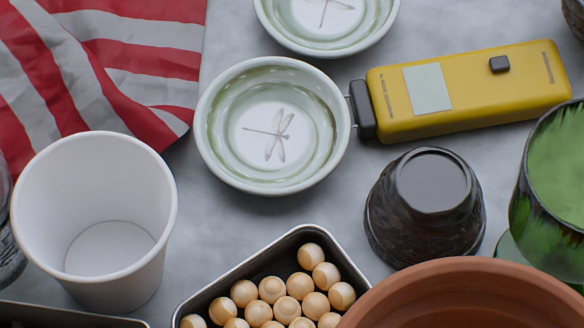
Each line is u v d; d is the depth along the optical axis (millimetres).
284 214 817
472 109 823
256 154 826
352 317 638
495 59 833
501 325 683
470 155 836
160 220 771
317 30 866
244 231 812
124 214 800
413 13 882
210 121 829
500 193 824
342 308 778
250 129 834
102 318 724
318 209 819
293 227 813
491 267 651
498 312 675
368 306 642
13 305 727
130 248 798
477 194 773
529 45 844
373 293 643
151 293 784
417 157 774
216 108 834
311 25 868
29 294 794
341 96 827
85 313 721
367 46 844
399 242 777
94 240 800
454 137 841
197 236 811
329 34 864
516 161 834
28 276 799
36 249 736
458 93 828
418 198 763
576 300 642
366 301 641
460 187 766
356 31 864
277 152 826
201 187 825
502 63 832
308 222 815
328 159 814
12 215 713
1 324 747
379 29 850
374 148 838
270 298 778
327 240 787
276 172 820
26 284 797
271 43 871
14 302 724
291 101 842
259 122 836
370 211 795
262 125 835
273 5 871
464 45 871
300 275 781
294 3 875
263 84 845
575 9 825
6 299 792
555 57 840
